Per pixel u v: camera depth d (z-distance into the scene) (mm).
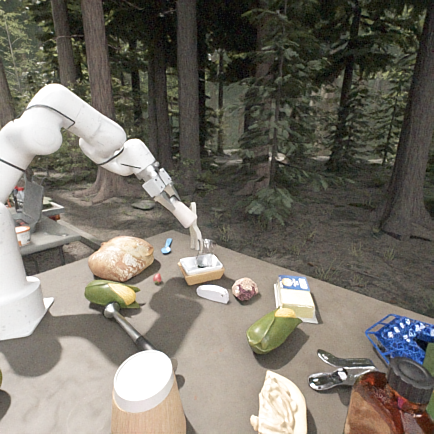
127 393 290
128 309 601
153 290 681
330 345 504
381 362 466
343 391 410
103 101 5458
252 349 468
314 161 3385
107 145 630
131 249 748
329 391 409
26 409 373
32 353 472
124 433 289
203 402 388
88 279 729
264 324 474
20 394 395
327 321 573
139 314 584
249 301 641
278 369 448
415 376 202
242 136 3485
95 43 5135
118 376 311
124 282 717
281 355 478
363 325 562
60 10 7092
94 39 5112
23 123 493
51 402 384
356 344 508
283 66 3210
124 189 5993
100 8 5075
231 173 3873
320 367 453
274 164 3530
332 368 452
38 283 569
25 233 1430
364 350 493
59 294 655
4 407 375
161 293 668
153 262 841
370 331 544
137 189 6523
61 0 7067
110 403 384
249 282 657
